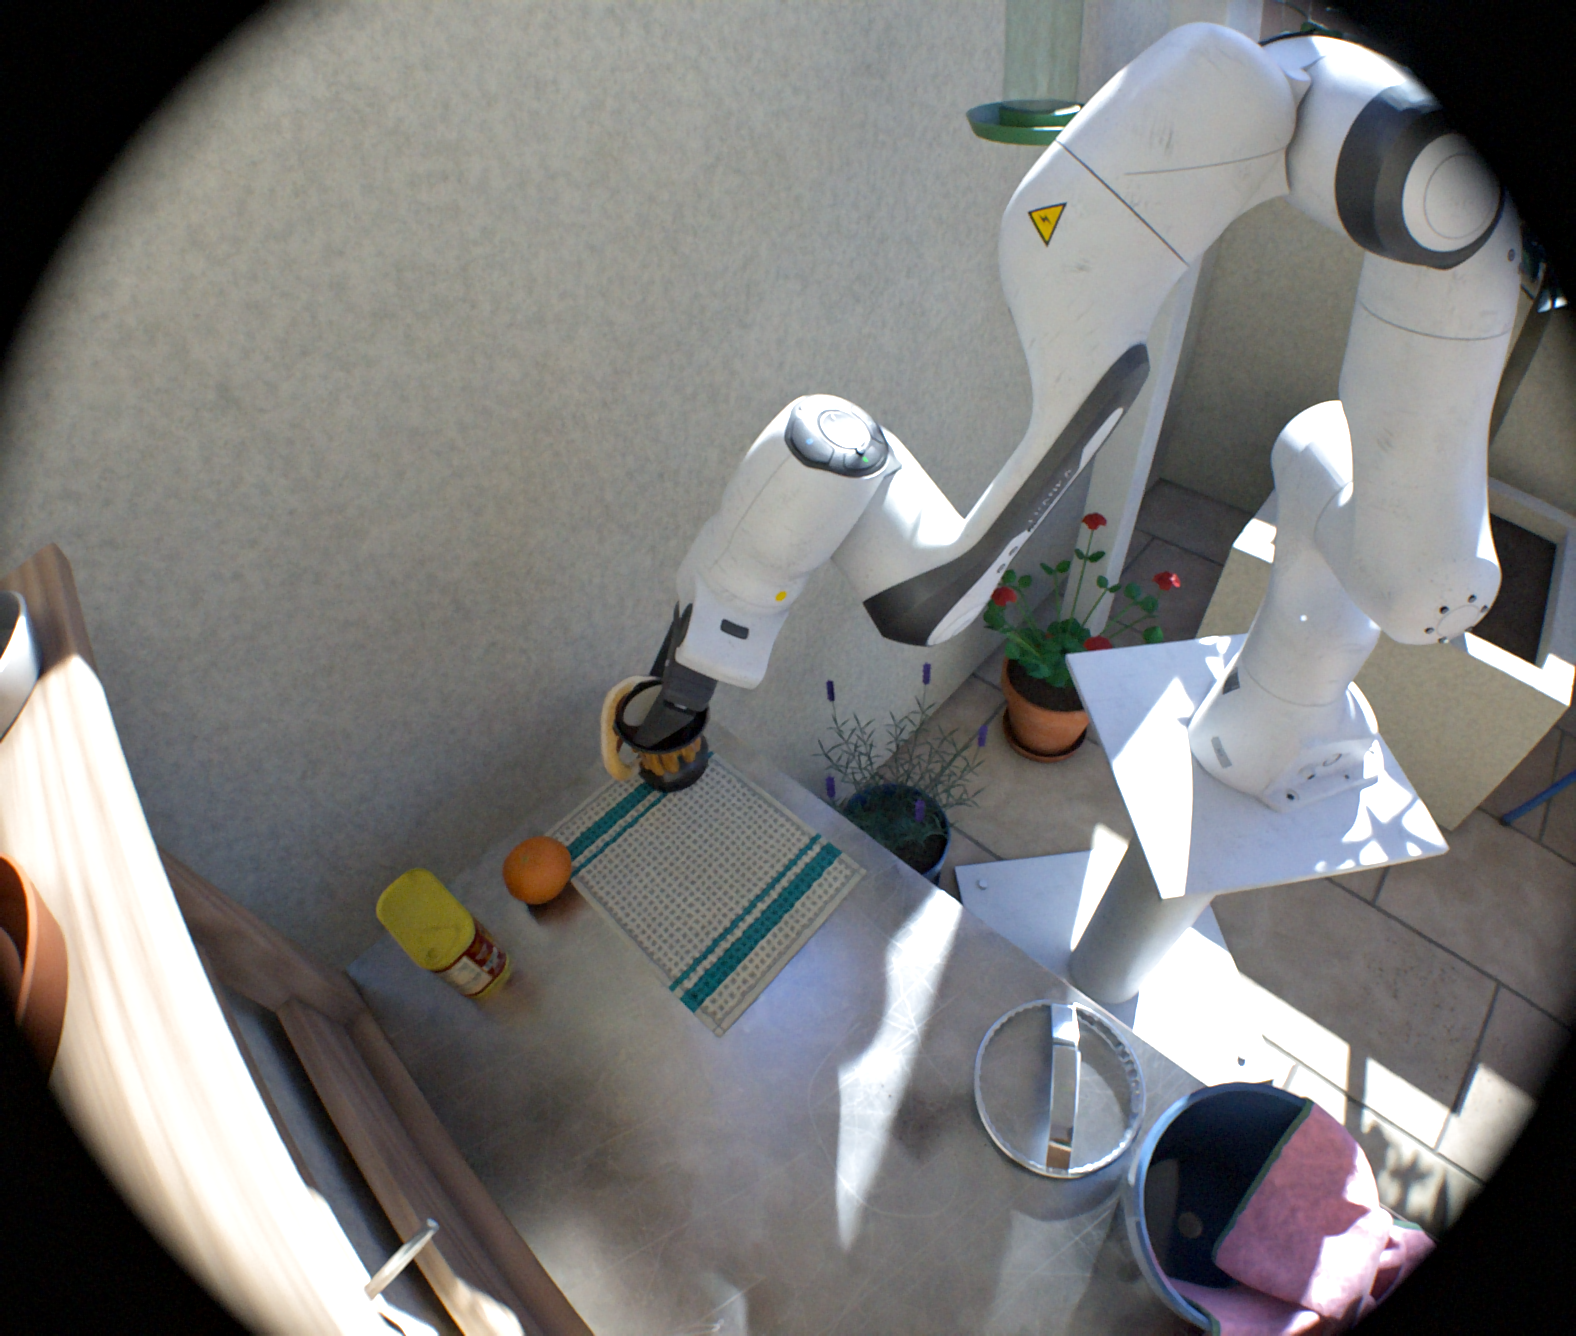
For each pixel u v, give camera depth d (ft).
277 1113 1.331
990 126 2.074
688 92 2.069
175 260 1.385
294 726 2.133
